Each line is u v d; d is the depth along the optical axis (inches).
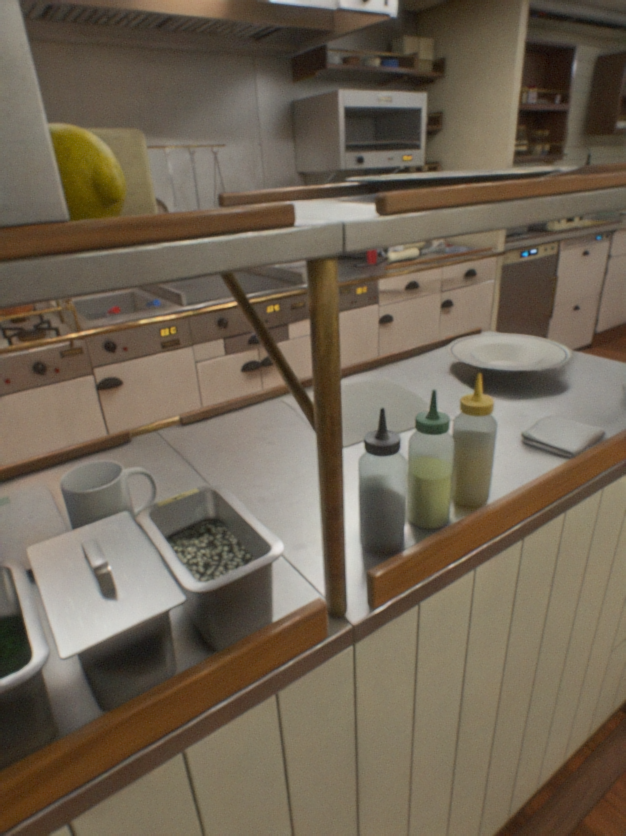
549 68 146.38
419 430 26.32
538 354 48.45
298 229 14.74
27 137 10.65
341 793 26.61
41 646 17.29
